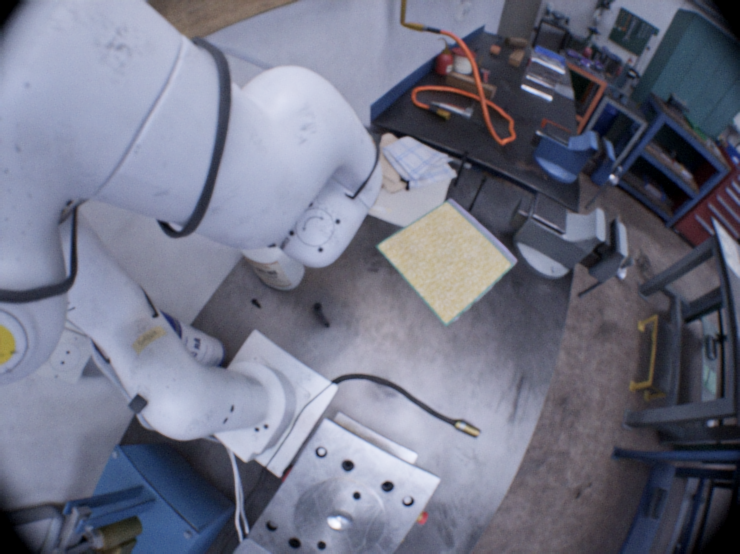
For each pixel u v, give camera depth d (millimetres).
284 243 219
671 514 627
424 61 904
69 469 232
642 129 1318
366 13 473
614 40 2154
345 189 219
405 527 215
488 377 447
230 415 238
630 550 526
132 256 313
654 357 1024
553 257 527
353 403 433
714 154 922
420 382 448
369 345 479
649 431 963
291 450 384
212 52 80
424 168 662
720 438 492
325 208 215
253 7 253
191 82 69
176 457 354
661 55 1024
